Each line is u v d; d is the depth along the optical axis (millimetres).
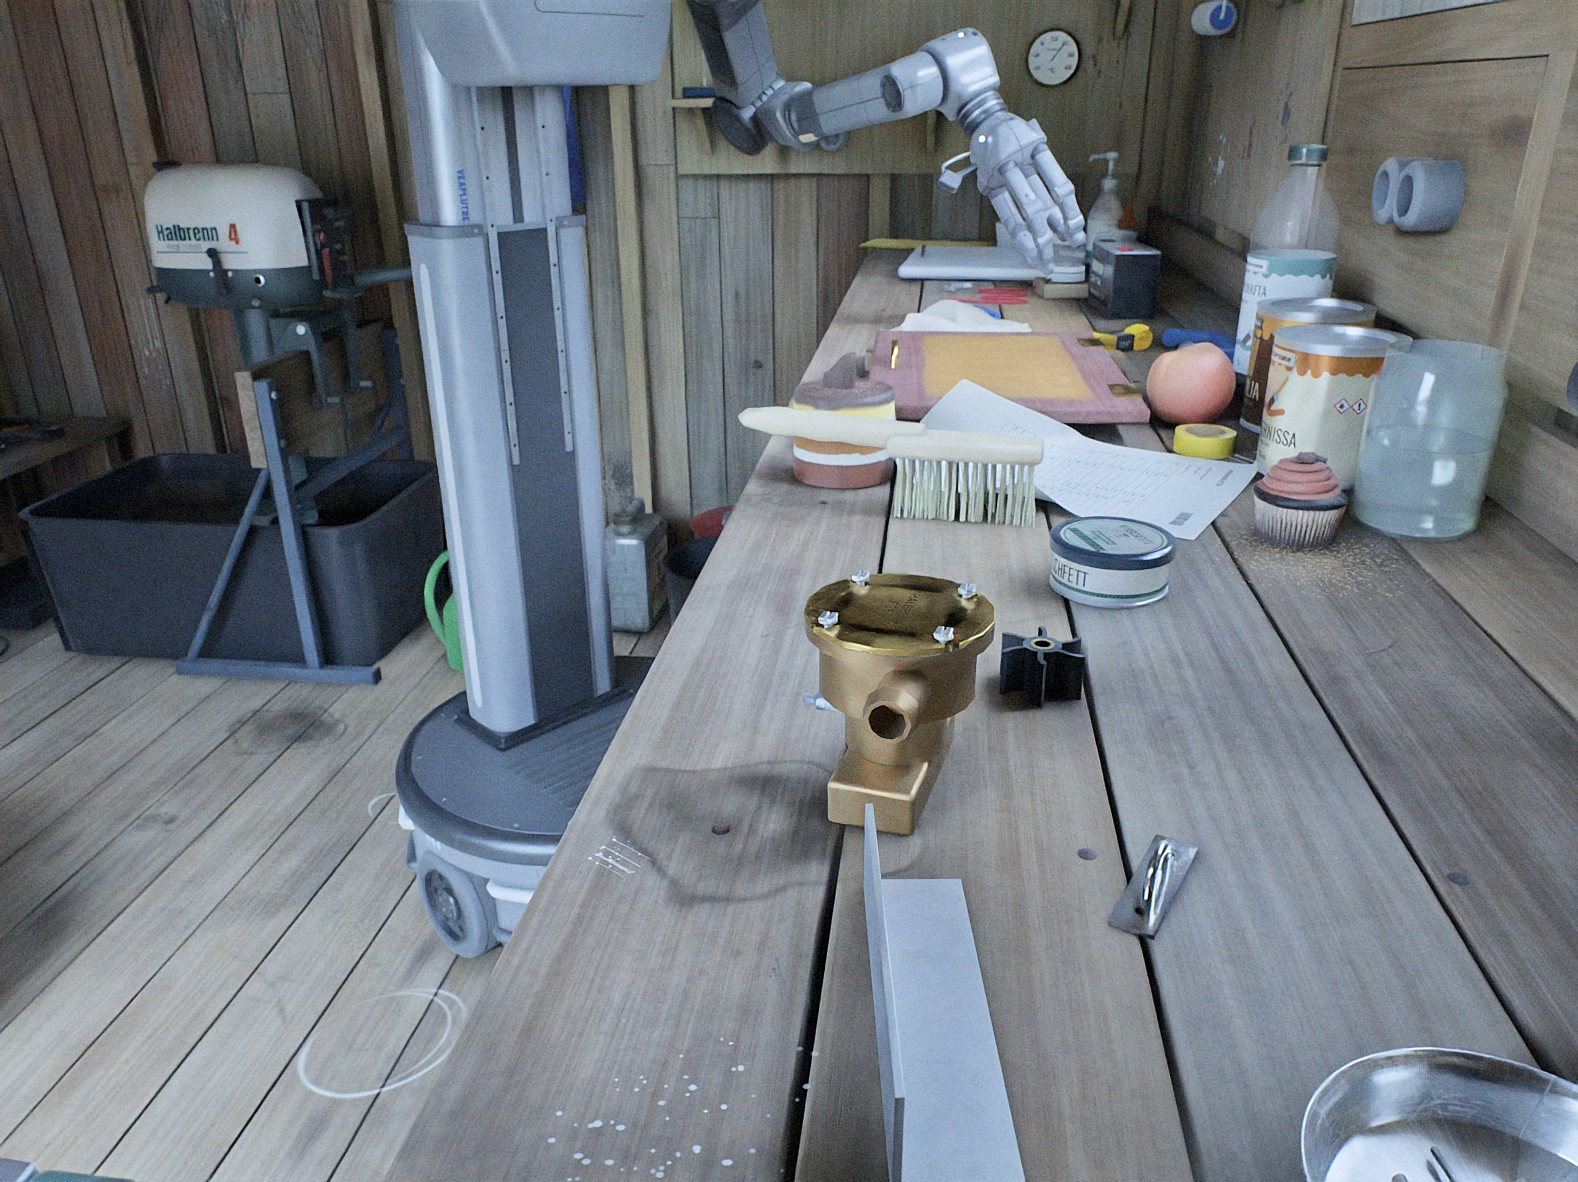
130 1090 1525
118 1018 1645
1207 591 768
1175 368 1111
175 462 3036
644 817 534
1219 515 904
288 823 2087
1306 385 944
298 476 2719
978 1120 370
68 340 3113
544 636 1804
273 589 2580
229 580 2585
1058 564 762
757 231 2772
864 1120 375
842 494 963
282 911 1859
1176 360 1114
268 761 2283
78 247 3009
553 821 1620
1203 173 2070
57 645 2782
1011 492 888
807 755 582
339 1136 1455
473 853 1605
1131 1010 418
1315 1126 334
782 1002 424
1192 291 1923
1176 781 557
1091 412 1070
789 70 2572
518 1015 419
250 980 1714
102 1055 1581
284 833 2057
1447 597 755
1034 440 887
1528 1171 340
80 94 2857
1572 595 756
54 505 2707
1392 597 756
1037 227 1455
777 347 2874
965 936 451
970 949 445
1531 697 630
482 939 1684
